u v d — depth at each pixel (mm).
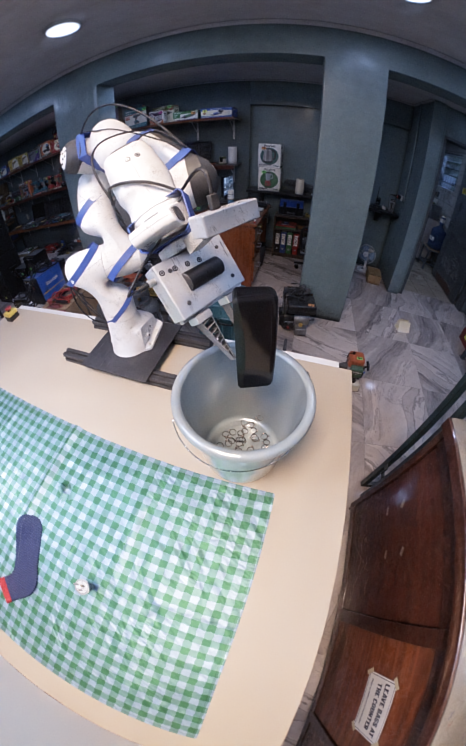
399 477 850
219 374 641
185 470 666
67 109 1312
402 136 1997
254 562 506
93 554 488
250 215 277
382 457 1536
